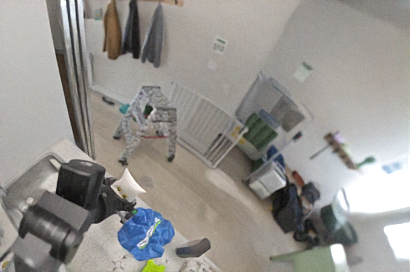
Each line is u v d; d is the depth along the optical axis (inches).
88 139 33.92
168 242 18.86
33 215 6.36
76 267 18.71
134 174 66.48
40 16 9.95
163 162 69.44
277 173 43.34
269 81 32.03
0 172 22.75
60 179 7.61
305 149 34.92
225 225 54.38
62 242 5.85
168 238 18.80
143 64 60.65
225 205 58.68
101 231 21.02
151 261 17.94
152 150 72.74
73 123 30.55
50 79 18.48
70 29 13.00
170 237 19.45
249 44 21.37
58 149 27.88
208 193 61.72
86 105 26.10
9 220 21.59
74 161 8.62
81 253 19.61
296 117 23.98
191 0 22.06
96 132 78.53
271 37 14.03
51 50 14.93
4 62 11.91
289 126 28.42
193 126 66.53
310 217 42.33
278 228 50.07
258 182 54.88
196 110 59.12
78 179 7.31
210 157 71.39
